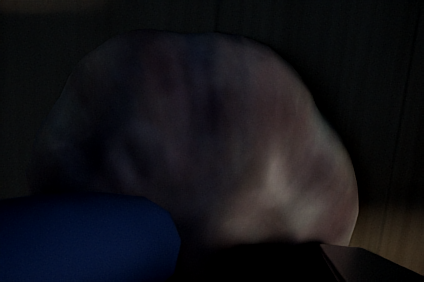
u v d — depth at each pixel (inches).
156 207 1.99
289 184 4.08
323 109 5.72
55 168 4.11
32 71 4.99
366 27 5.56
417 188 6.26
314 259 3.93
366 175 6.06
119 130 3.97
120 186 3.98
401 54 5.73
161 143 3.94
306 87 4.49
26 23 4.86
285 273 4.18
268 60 4.29
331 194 4.26
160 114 3.96
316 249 4.12
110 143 3.99
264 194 3.99
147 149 3.95
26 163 5.21
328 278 3.63
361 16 5.52
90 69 4.25
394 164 6.10
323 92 5.67
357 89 5.74
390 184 6.17
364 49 5.63
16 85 4.99
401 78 5.81
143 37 4.33
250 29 5.31
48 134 4.32
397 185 6.19
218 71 4.10
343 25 5.50
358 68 5.67
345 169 4.46
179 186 3.94
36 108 5.09
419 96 5.92
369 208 6.20
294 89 4.29
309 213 4.14
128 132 3.96
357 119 5.84
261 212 4.00
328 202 4.24
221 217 3.91
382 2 5.52
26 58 4.94
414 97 5.91
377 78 5.75
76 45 5.00
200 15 5.17
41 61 4.98
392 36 5.65
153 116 3.95
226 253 3.86
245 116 3.99
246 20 5.28
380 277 3.58
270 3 5.28
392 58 5.72
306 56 5.51
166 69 4.10
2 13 4.79
